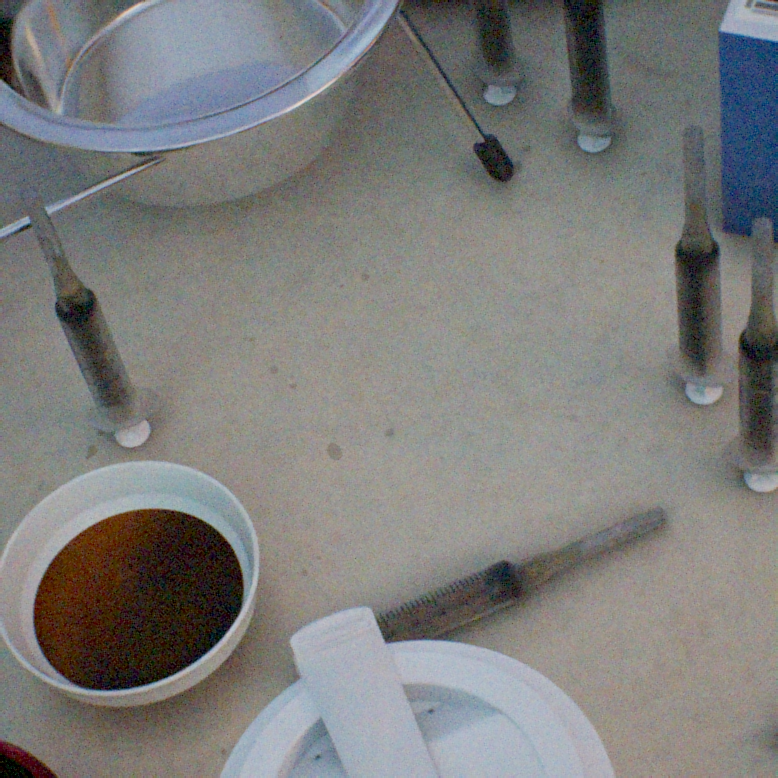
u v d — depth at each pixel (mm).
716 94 768
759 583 642
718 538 654
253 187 724
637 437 682
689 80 774
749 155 689
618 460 677
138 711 647
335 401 709
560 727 464
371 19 688
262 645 655
